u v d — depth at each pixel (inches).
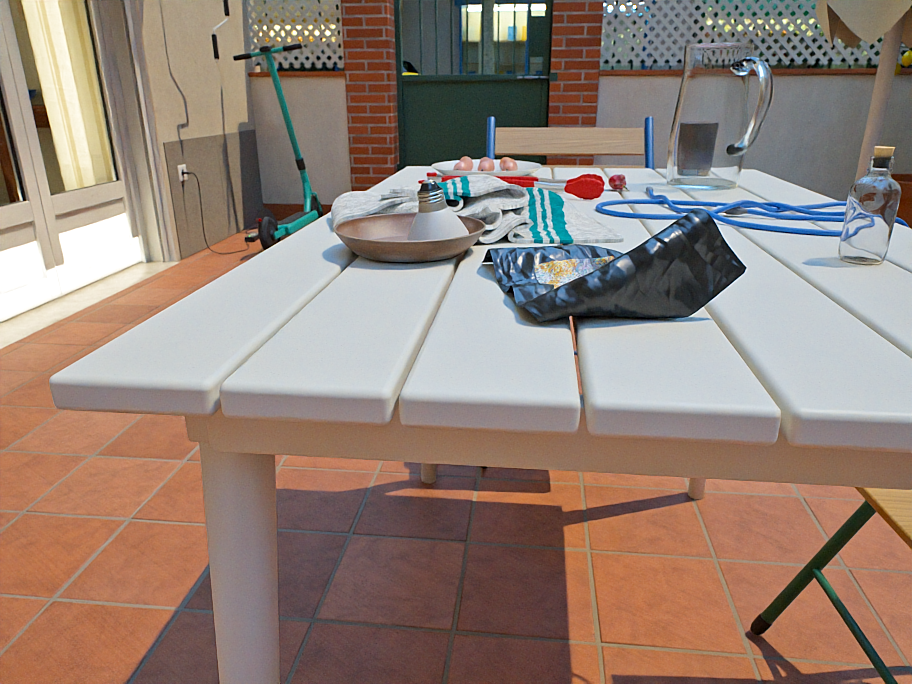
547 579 50.62
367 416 14.25
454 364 15.41
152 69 132.22
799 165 169.19
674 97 166.86
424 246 23.44
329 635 45.48
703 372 14.94
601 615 47.13
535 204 30.56
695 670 42.66
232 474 17.65
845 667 42.87
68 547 54.29
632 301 17.70
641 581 50.37
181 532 56.16
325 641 44.99
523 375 14.81
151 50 131.65
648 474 15.78
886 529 56.24
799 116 165.26
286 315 19.00
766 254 25.51
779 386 14.30
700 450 15.39
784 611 47.50
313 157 181.96
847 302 19.87
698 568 51.71
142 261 143.33
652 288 17.70
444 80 173.98
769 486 62.44
